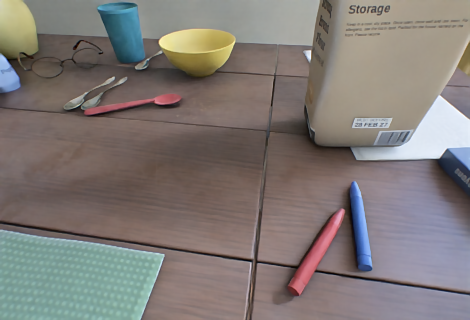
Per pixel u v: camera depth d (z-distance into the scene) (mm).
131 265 194
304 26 931
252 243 211
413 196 247
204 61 411
